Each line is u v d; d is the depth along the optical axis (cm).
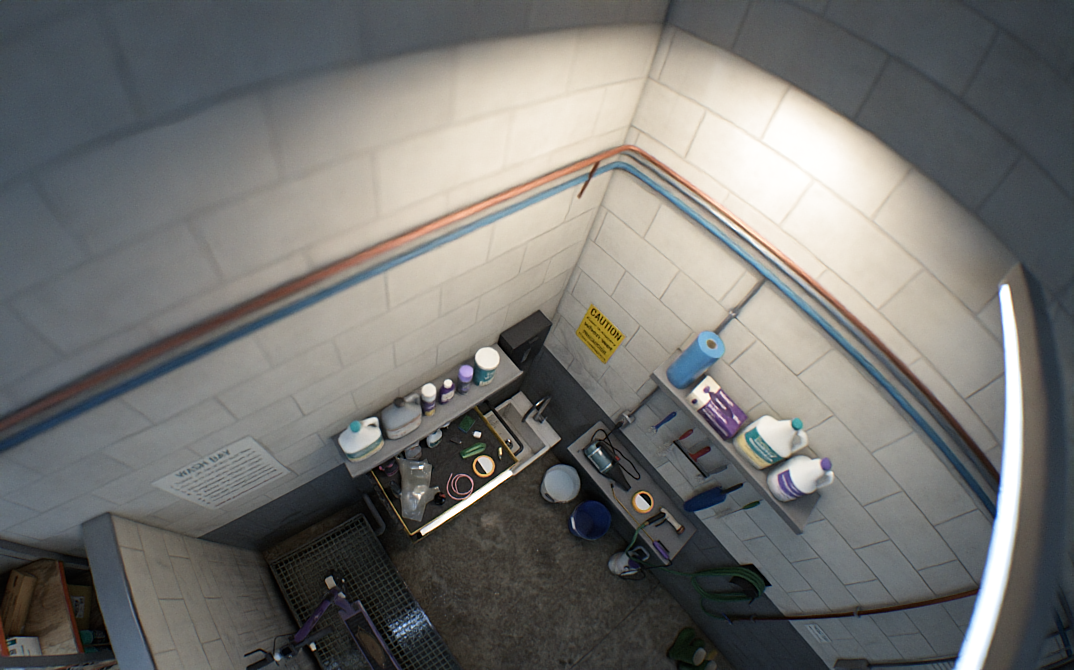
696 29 104.4
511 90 96.8
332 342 124.8
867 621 95.9
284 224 85.0
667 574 228.0
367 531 263.1
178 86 54.2
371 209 97.4
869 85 69.4
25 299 56.7
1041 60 29.2
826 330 98.8
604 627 220.4
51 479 86.1
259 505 183.7
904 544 82.7
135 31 45.1
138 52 47.2
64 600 96.5
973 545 57.5
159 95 53.2
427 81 81.5
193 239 73.5
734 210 119.4
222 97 59.8
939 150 59.2
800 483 106.9
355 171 87.0
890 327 82.8
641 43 112.7
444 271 134.9
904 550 82.6
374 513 267.8
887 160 72.2
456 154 101.4
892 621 84.3
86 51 42.4
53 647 82.9
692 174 128.4
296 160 76.5
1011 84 38.1
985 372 57.7
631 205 158.2
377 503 280.9
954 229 60.8
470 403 186.6
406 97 81.4
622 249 172.0
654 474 207.3
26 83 39.3
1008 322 37.8
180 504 138.2
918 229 69.7
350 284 104.1
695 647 184.1
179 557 142.7
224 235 77.5
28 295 56.7
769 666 155.5
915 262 72.5
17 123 41.3
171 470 119.2
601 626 221.0
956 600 59.3
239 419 123.0
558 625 223.4
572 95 111.4
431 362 179.0
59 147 47.6
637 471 213.0
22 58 37.1
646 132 137.8
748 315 127.8
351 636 213.4
